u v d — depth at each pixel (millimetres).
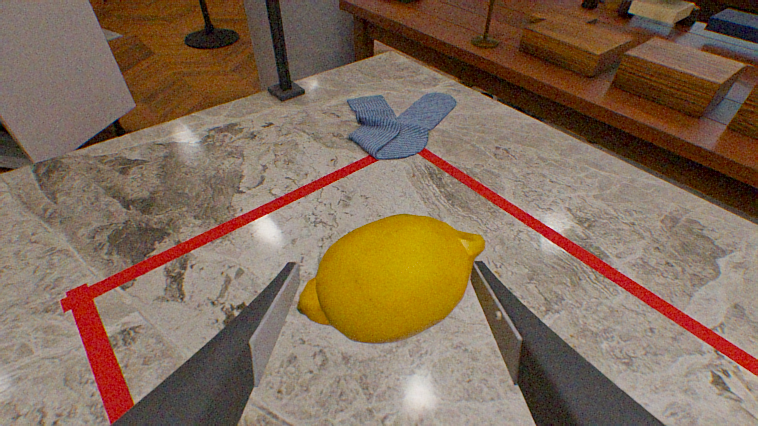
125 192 643
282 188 658
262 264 543
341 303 142
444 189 666
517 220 616
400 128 777
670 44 950
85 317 479
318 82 937
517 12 1350
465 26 1240
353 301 139
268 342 121
